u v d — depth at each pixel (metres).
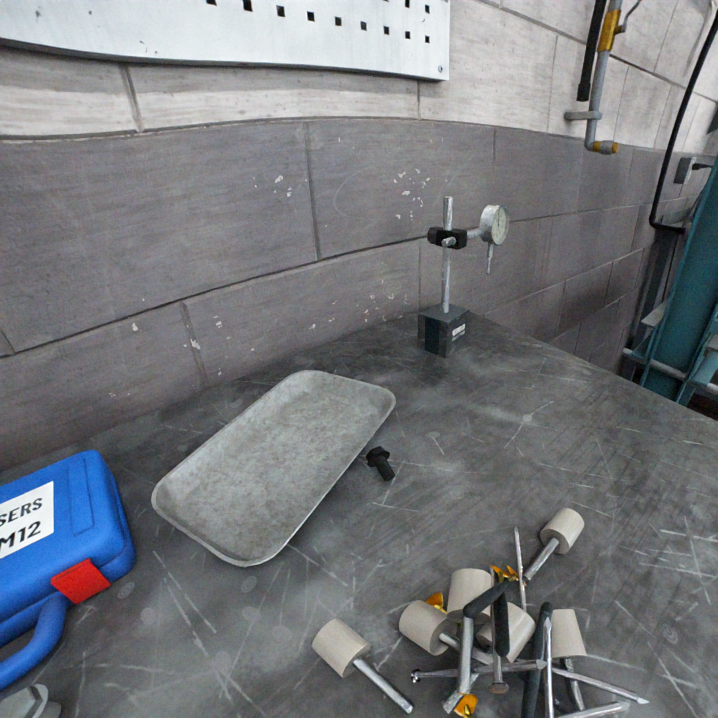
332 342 0.582
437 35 0.456
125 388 0.432
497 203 0.716
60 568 0.217
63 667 0.203
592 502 0.301
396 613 0.236
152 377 0.450
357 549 0.283
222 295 0.468
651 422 0.382
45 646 0.199
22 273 0.317
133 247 0.376
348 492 0.334
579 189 0.896
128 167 0.339
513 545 0.275
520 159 0.705
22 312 0.330
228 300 0.476
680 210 1.613
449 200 0.442
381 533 0.295
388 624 0.229
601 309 1.334
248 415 0.387
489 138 0.631
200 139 0.370
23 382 0.353
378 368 0.511
